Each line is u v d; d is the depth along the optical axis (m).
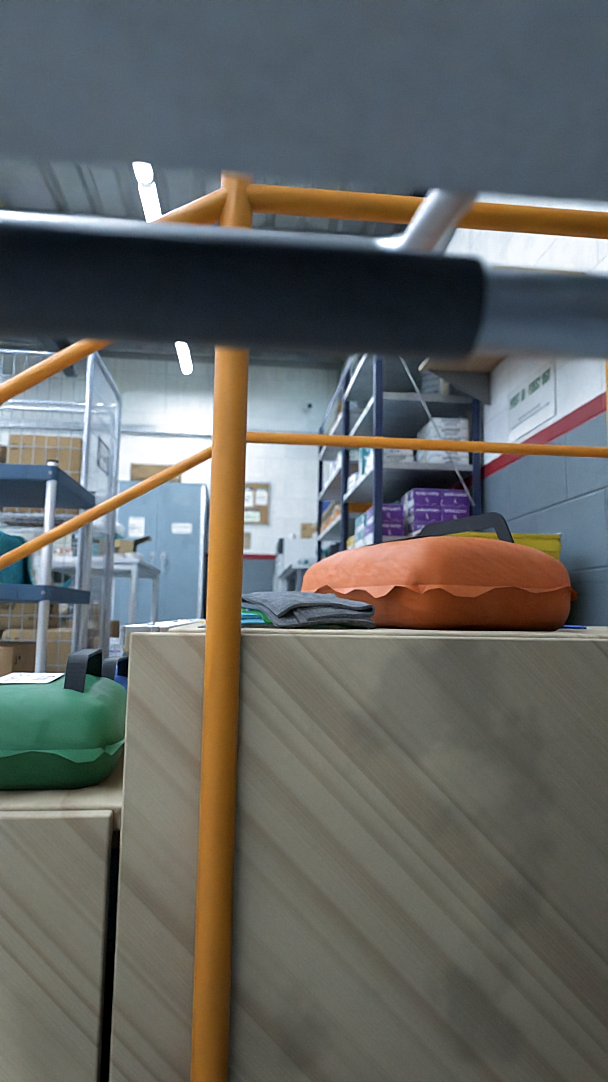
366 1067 0.632
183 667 0.655
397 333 0.238
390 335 0.238
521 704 0.685
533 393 2.416
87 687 0.799
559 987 0.658
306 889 0.644
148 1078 0.612
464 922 0.655
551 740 0.684
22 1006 0.608
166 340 0.241
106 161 0.199
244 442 0.674
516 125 0.181
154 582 5.574
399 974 0.644
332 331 0.236
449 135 0.185
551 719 0.686
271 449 7.505
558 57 0.159
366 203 0.709
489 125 0.181
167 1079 0.614
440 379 3.023
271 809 0.649
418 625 0.828
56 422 7.248
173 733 0.647
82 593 2.209
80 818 0.631
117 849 1.505
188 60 0.162
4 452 2.910
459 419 2.956
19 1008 0.608
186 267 0.224
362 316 0.233
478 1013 0.647
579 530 2.068
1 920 0.614
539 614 0.875
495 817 0.670
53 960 0.615
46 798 0.672
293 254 0.230
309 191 0.704
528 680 0.688
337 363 7.724
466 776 0.671
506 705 0.683
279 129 0.184
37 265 0.219
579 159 0.194
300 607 0.766
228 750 0.632
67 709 0.716
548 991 0.656
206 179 4.572
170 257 0.224
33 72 0.166
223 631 0.641
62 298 0.223
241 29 0.153
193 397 7.480
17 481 1.873
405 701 0.673
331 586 0.997
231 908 0.626
